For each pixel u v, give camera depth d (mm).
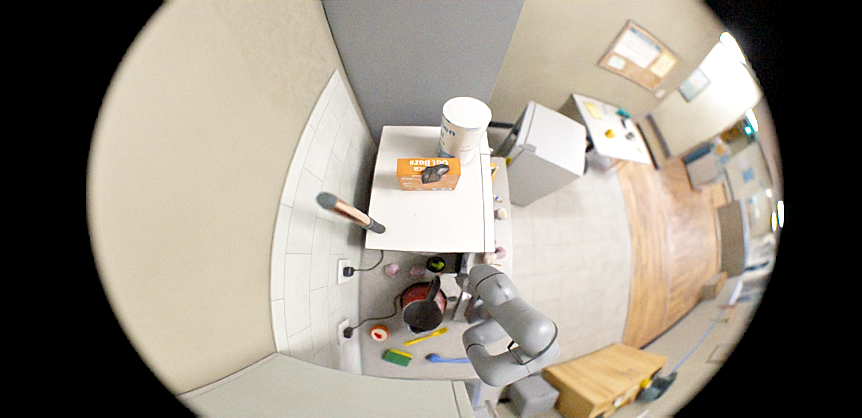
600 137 1278
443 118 445
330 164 503
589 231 1760
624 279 1567
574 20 735
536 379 1112
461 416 121
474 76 527
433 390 186
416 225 563
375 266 759
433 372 604
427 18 336
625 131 1346
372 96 620
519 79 1411
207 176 151
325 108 431
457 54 449
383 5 291
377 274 755
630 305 1445
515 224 1766
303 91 332
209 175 155
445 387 195
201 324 94
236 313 163
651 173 2093
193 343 63
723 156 1711
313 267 411
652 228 1786
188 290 97
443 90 596
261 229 259
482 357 311
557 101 1598
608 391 512
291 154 337
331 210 236
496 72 503
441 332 675
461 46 420
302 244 375
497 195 890
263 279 246
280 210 306
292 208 344
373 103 657
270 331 220
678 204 1943
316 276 420
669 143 1753
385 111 705
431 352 643
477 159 642
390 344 649
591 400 500
